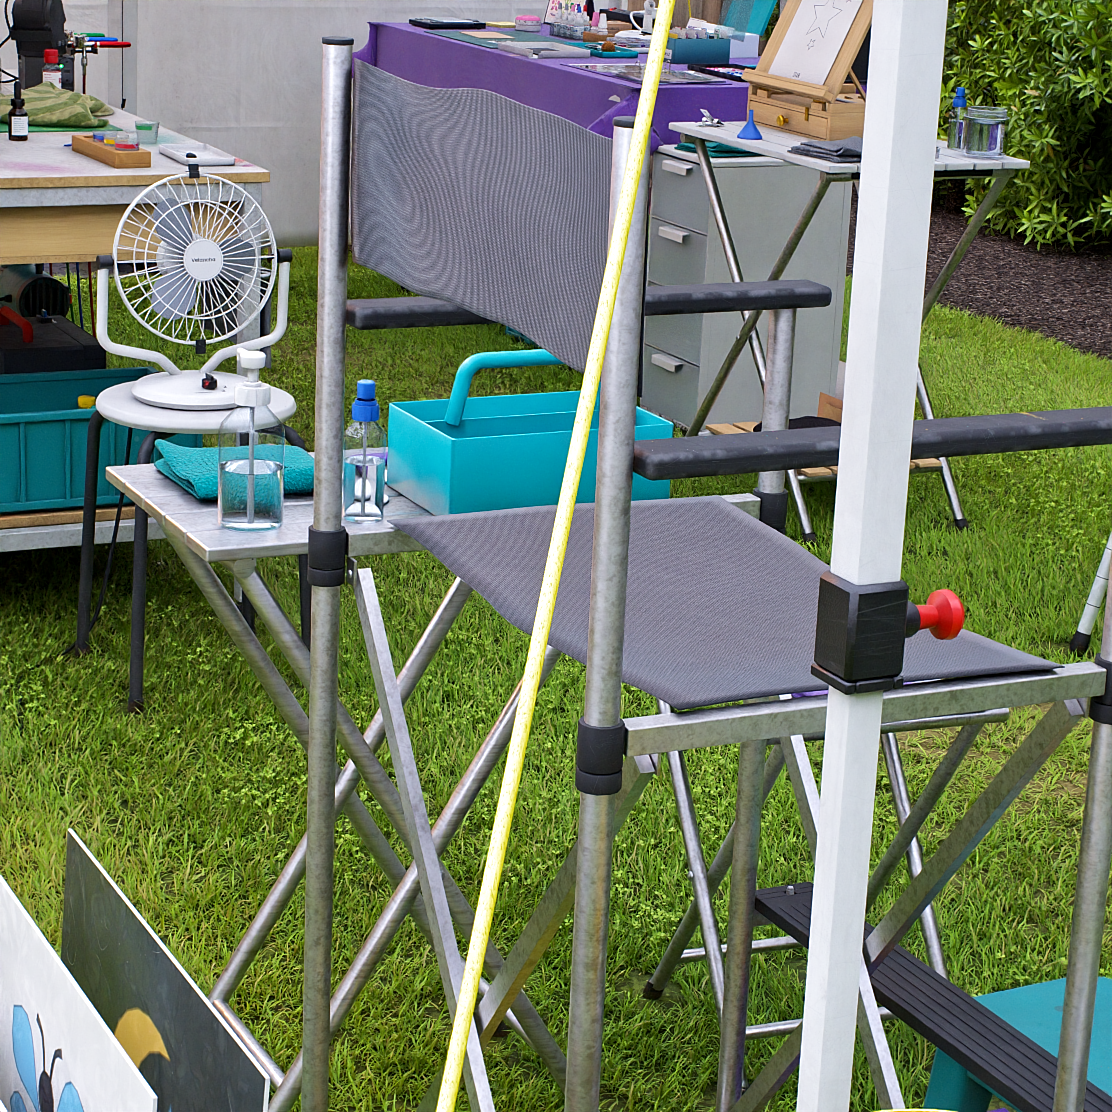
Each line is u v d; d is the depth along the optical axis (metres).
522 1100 2.901
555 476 2.590
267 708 4.116
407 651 4.339
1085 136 8.751
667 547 2.359
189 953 3.212
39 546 4.356
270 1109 2.684
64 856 3.514
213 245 4.053
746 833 2.620
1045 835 3.750
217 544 2.457
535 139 1.941
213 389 4.071
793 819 3.746
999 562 5.025
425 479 2.596
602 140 1.848
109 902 1.871
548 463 2.582
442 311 2.310
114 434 4.401
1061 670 2.058
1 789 3.743
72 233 4.272
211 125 7.367
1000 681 2.026
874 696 1.281
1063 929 3.398
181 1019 1.737
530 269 1.973
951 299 7.752
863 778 1.291
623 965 3.274
